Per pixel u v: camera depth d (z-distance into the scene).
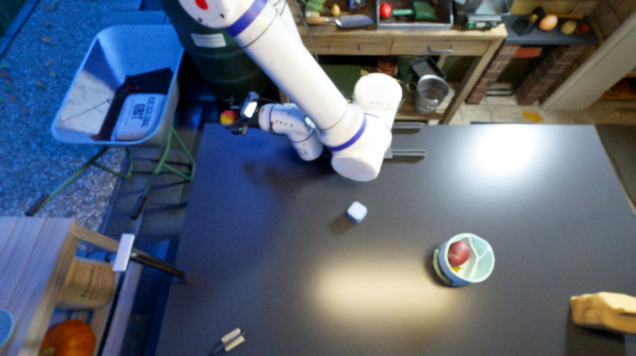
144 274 1.833
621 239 1.109
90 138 1.738
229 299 1.047
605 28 1.797
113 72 1.934
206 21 0.652
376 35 1.438
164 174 2.126
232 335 0.986
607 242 1.105
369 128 0.924
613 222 1.137
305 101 0.807
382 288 1.052
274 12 0.685
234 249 1.121
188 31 1.483
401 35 1.433
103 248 1.272
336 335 0.992
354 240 1.127
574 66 2.013
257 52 0.705
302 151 1.089
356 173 1.005
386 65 2.103
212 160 1.288
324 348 0.977
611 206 1.164
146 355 1.646
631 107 2.296
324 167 1.263
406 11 1.422
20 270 1.006
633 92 2.254
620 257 1.082
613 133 2.187
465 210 1.169
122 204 2.034
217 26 0.654
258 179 1.244
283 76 0.751
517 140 1.301
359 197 1.201
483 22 1.384
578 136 1.303
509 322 0.999
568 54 1.888
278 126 0.997
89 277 1.341
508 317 1.005
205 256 1.112
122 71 1.959
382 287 1.054
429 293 1.042
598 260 1.079
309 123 0.994
